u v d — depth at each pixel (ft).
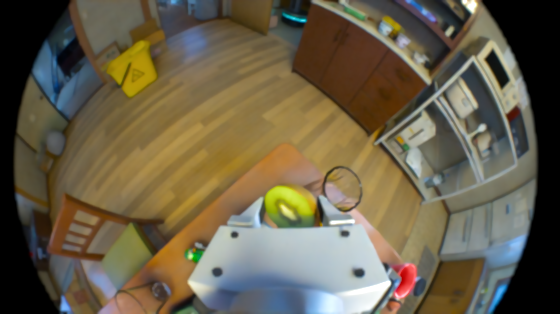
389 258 1.257
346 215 0.395
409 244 3.665
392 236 3.690
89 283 1.501
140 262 1.521
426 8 1.334
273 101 4.572
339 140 4.463
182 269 0.989
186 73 4.558
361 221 1.361
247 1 4.855
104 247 2.279
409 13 1.878
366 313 0.665
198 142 3.785
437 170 4.198
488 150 1.535
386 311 1.015
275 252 0.294
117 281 1.244
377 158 4.504
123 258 1.451
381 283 0.181
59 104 2.945
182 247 1.057
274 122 4.314
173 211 3.128
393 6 2.061
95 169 2.906
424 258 3.508
